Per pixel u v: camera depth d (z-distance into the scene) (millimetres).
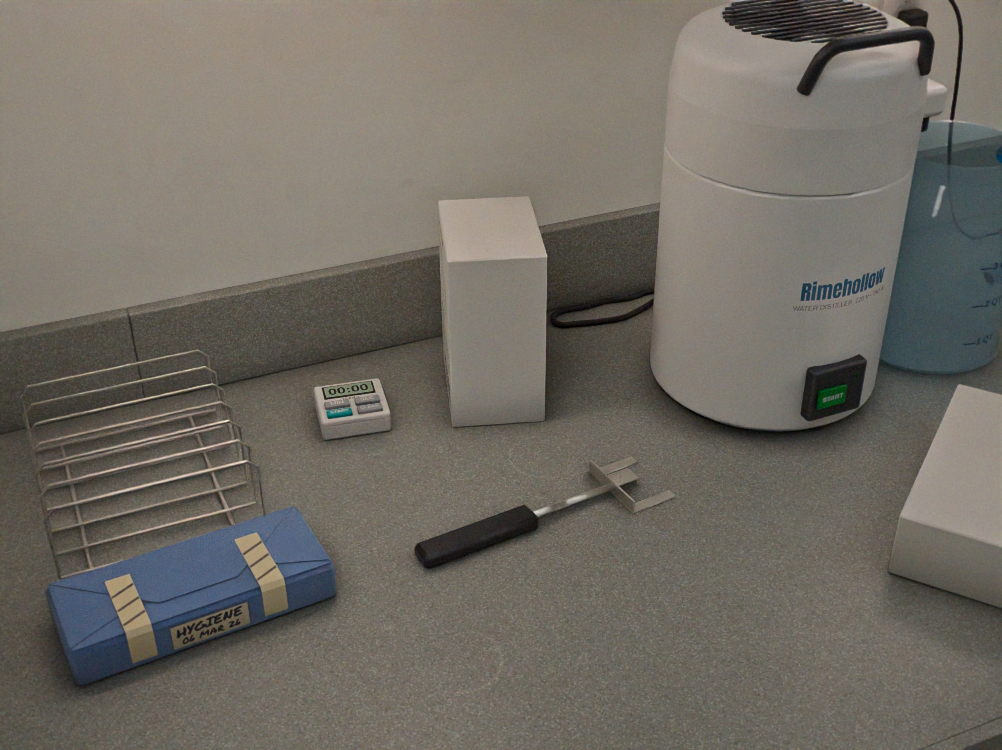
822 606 998
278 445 1186
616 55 1294
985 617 987
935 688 924
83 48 1077
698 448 1179
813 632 973
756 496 1118
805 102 1010
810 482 1135
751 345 1134
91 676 924
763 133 1030
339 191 1242
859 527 1081
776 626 979
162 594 957
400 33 1187
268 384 1275
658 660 949
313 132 1200
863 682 929
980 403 1133
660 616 989
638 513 1098
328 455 1172
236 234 1220
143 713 906
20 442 1191
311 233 1252
